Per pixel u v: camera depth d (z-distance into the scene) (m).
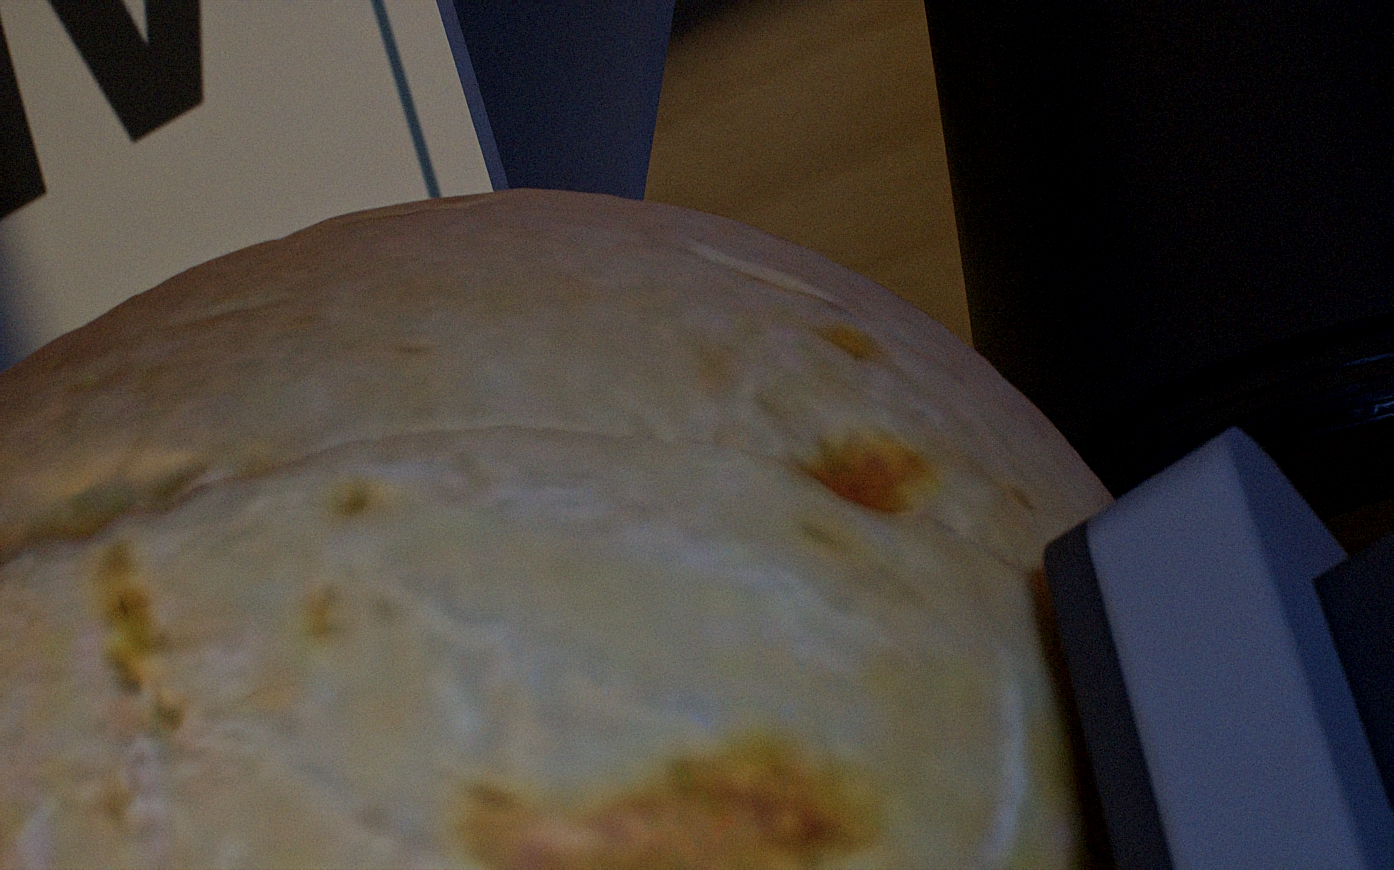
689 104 0.338
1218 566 0.100
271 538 0.101
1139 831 0.094
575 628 0.099
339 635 0.099
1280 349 0.199
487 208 0.124
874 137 0.348
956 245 0.372
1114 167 0.210
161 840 0.096
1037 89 0.217
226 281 0.119
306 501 0.102
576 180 0.230
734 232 0.127
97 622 0.101
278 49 0.225
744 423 0.108
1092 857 0.103
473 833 0.095
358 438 0.105
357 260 0.117
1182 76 0.208
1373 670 0.099
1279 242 0.201
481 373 0.108
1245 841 0.091
